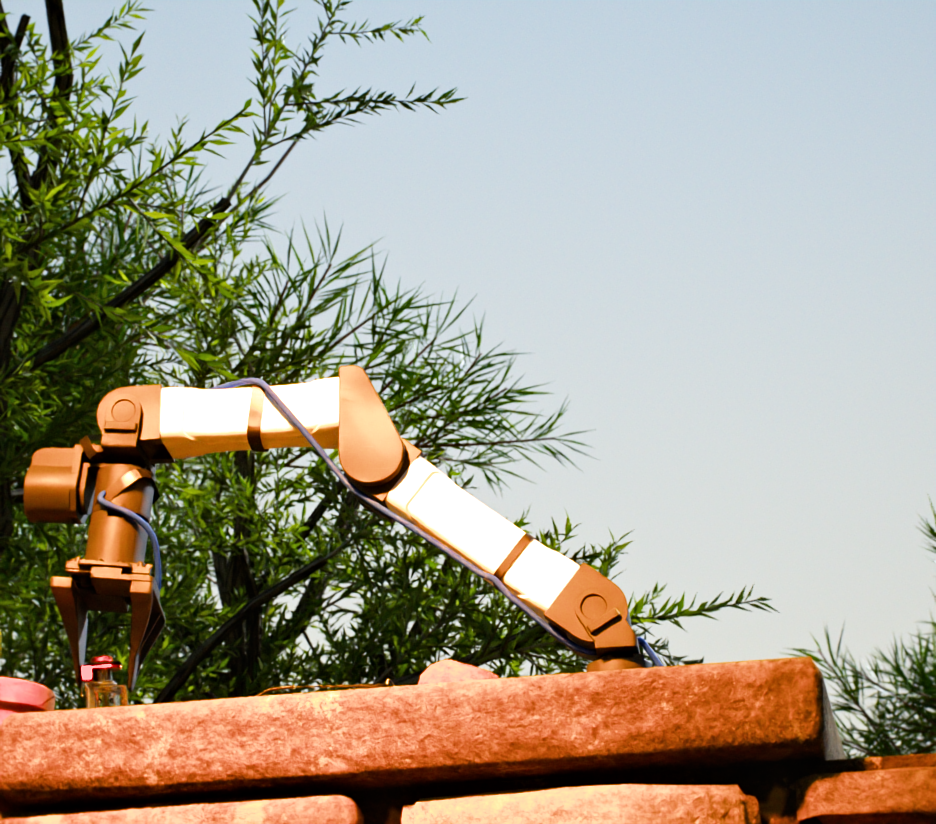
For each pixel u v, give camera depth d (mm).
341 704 2106
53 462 2485
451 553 2389
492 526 2399
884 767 2046
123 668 9318
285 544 10569
